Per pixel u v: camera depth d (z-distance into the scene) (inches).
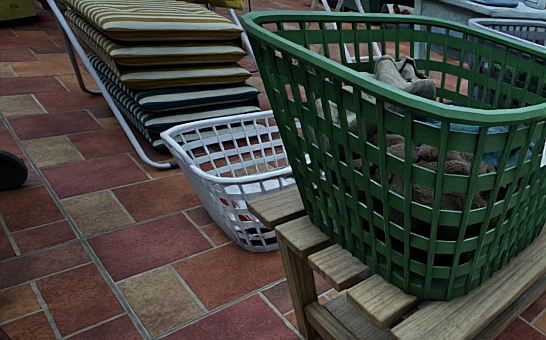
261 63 16.39
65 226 37.61
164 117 48.94
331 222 20.77
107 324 30.26
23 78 60.67
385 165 14.44
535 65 23.85
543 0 50.09
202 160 40.94
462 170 16.99
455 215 15.17
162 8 48.00
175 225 40.53
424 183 14.05
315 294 29.94
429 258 16.78
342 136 15.00
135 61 44.38
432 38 26.19
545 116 13.89
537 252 24.47
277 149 57.41
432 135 12.55
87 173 44.74
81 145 49.01
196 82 49.88
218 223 40.52
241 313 33.34
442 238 17.26
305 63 13.86
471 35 25.68
